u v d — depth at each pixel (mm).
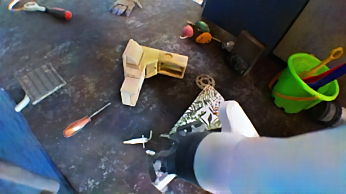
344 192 75
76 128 430
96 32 663
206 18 827
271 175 127
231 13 728
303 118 592
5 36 587
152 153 325
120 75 568
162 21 764
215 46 726
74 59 575
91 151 427
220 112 230
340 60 539
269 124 555
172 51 668
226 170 164
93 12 732
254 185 138
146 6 813
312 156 108
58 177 324
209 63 664
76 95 504
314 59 547
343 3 434
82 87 522
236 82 632
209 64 661
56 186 151
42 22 655
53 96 490
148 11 792
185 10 844
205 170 184
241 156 158
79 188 377
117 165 420
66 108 477
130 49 431
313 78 500
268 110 586
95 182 390
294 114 595
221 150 179
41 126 437
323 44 553
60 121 454
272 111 586
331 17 487
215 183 175
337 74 388
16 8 689
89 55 595
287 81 524
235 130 220
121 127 474
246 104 584
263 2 614
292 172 113
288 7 565
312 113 591
